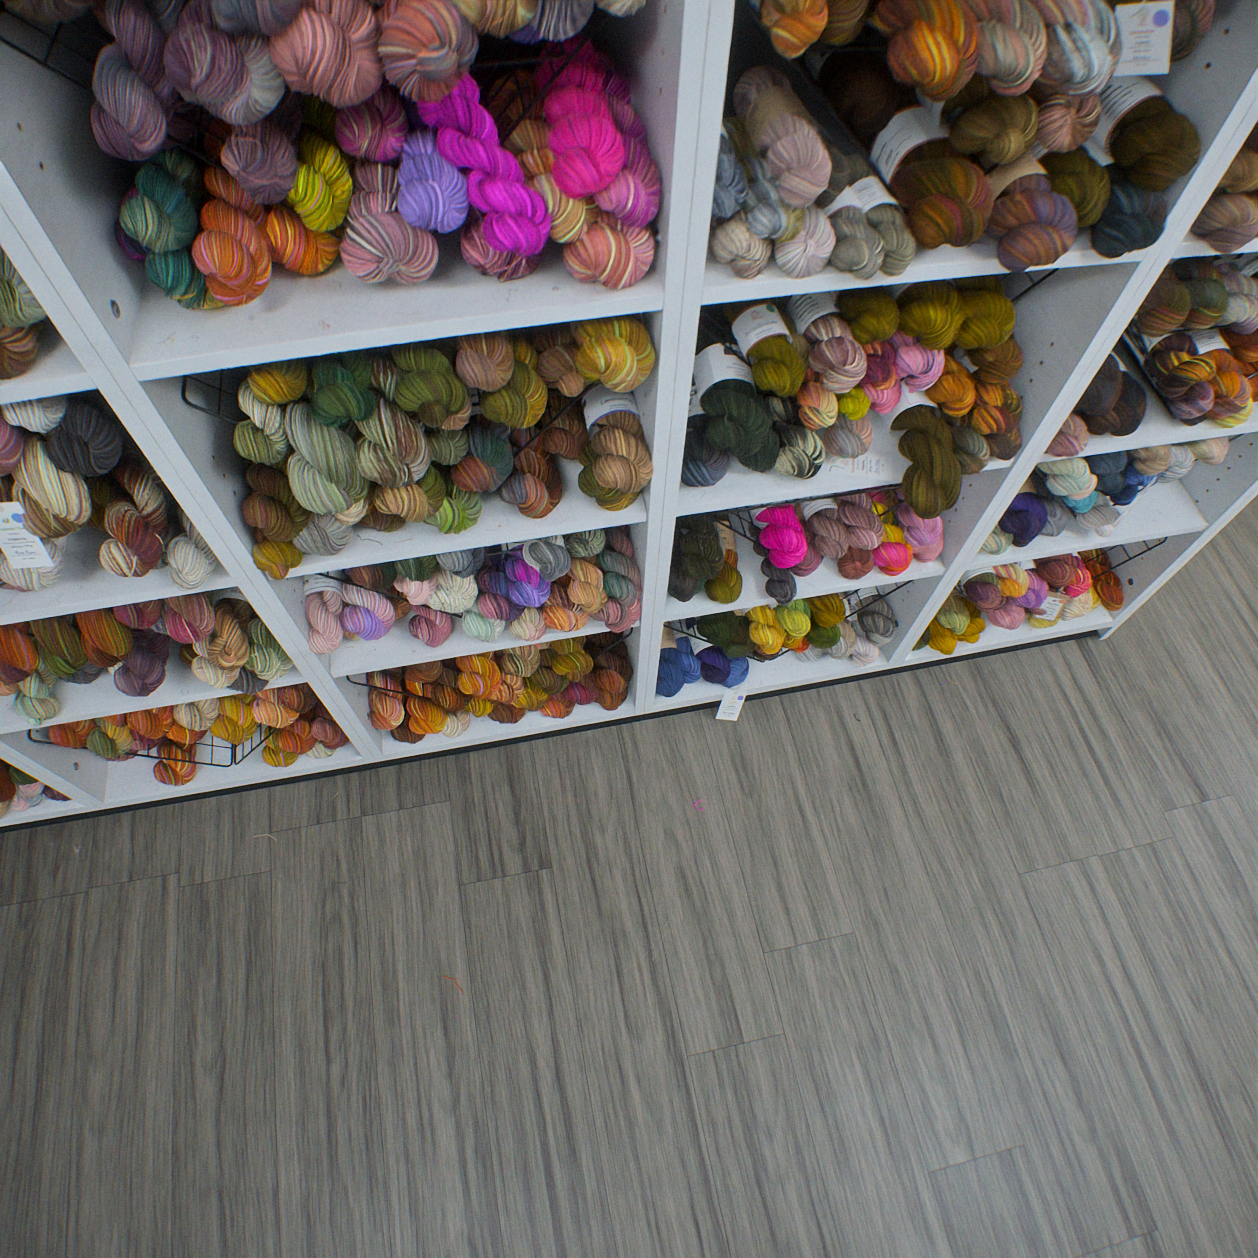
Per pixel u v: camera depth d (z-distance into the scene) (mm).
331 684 1311
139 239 683
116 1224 1270
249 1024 1431
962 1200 1314
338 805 1636
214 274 683
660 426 947
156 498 963
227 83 552
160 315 762
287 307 769
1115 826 1639
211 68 542
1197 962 1506
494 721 1631
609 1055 1421
